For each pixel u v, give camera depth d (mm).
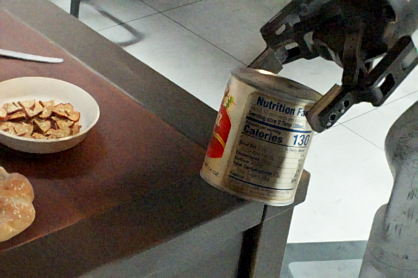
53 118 1102
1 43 1238
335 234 2304
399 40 966
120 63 1234
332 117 963
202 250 1079
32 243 967
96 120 1078
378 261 1465
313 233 2298
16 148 1051
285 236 1143
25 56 1214
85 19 2910
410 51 963
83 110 1112
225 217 1044
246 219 1069
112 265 962
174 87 1207
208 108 1182
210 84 2724
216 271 1112
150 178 1069
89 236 985
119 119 1144
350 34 987
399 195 1397
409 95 2810
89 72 1212
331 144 2578
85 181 1051
